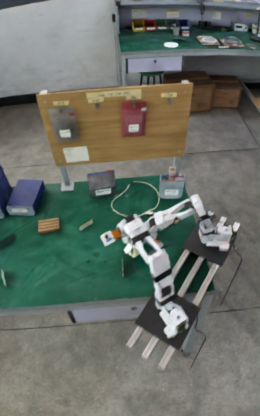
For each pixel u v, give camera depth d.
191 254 1.137
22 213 1.304
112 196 1.355
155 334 0.922
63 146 1.230
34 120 3.208
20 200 1.288
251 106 3.245
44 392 1.503
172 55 2.447
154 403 1.457
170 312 0.890
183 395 1.476
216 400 1.445
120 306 1.090
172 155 1.309
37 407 1.447
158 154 1.299
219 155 2.705
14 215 1.301
